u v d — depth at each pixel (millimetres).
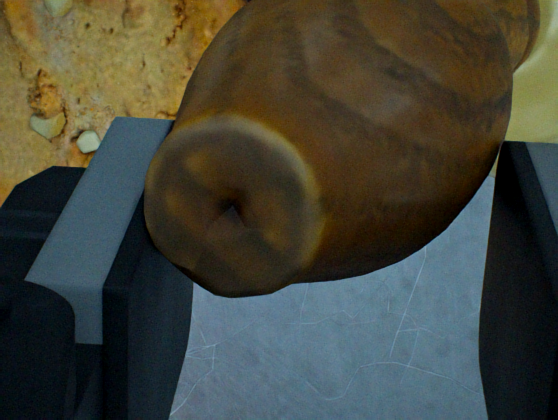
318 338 268
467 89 103
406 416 266
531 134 185
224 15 245
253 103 87
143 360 91
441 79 100
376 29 98
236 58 95
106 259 85
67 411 69
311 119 88
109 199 95
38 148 268
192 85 98
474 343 257
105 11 253
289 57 93
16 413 66
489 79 108
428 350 260
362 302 262
